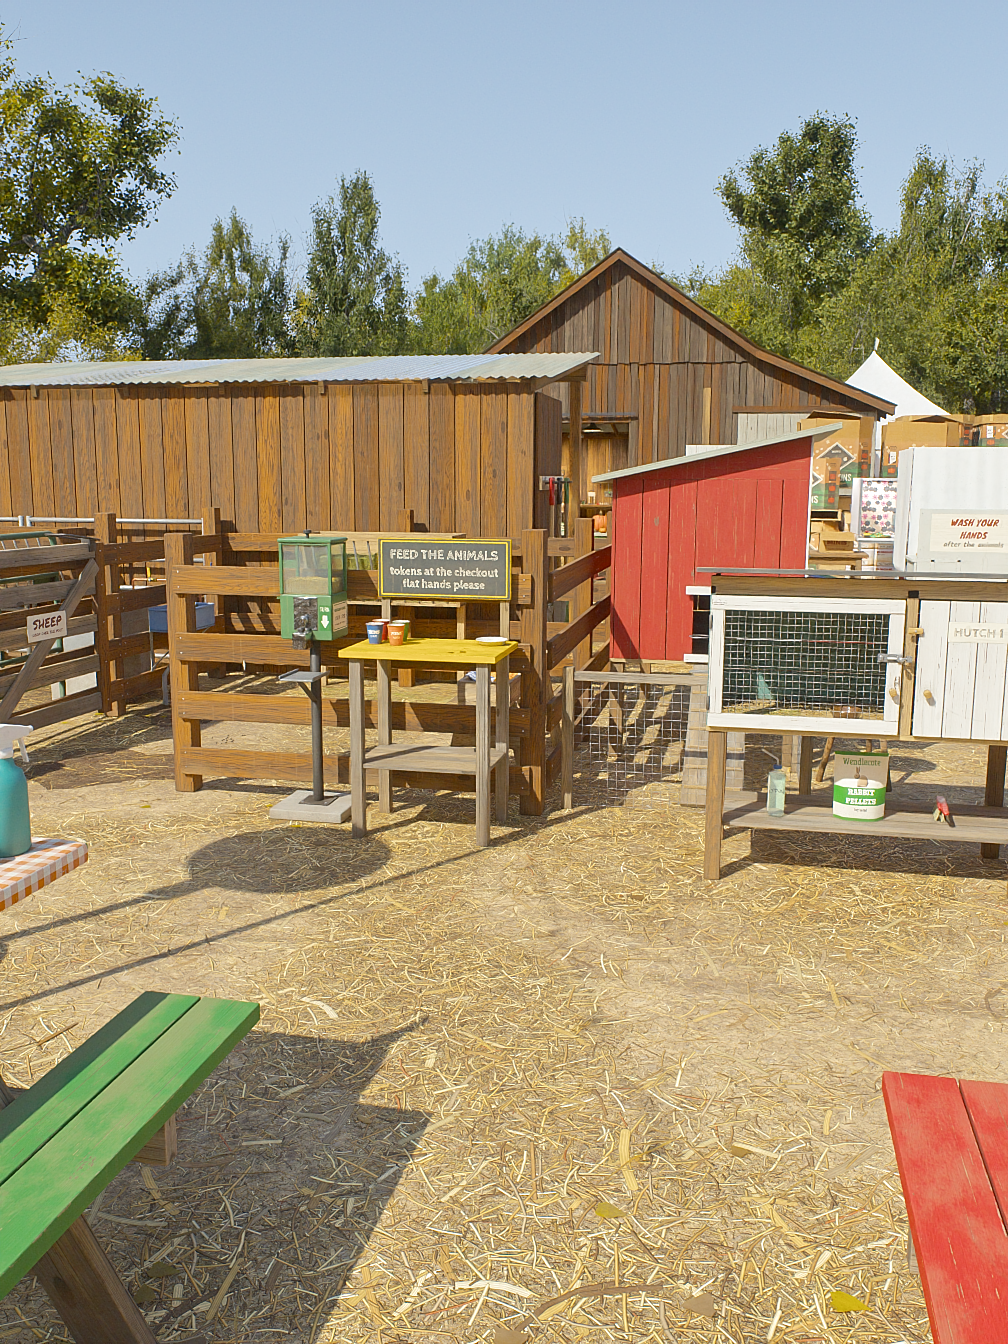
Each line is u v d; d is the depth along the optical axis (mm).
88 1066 2044
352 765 4752
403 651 4646
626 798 5188
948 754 6304
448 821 5033
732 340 18580
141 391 8528
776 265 47817
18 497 8893
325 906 4027
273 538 8400
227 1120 2680
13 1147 1795
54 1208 1647
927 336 34577
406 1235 2275
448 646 4794
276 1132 2632
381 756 4882
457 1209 2358
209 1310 2066
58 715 6405
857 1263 2198
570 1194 2409
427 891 4178
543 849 4658
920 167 45186
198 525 8603
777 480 5780
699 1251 2231
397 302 43409
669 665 9282
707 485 5858
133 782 5644
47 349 26891
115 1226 2297
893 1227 2305
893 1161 2529
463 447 8071
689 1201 2387
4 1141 1811
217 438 8457
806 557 5810
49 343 26762
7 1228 1602
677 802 5345
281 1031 3114
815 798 4630
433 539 4938
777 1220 2326
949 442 15970
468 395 8003
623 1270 2177
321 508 8372
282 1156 2539
